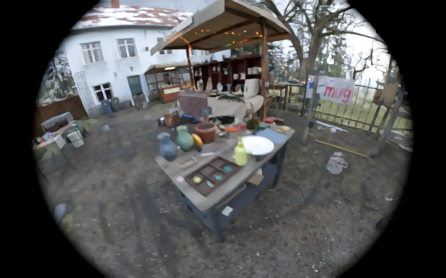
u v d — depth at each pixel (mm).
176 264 732
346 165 1517
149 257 761
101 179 1595
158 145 2473
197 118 3215
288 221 1001
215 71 2949
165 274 655
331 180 1339
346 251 636
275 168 1286
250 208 1181
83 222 944
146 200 1304
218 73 3117
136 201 1284
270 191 1344
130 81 6984
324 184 1307
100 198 1277
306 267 627
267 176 1197
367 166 1411
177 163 757
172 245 873
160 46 2144
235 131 1098
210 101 2542
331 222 896
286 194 1278
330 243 736
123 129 3540
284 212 1091
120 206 1203
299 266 646
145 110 5629
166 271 677
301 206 1116
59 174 1640
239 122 1230
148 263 716
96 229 907
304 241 810
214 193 546
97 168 1839
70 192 1299
